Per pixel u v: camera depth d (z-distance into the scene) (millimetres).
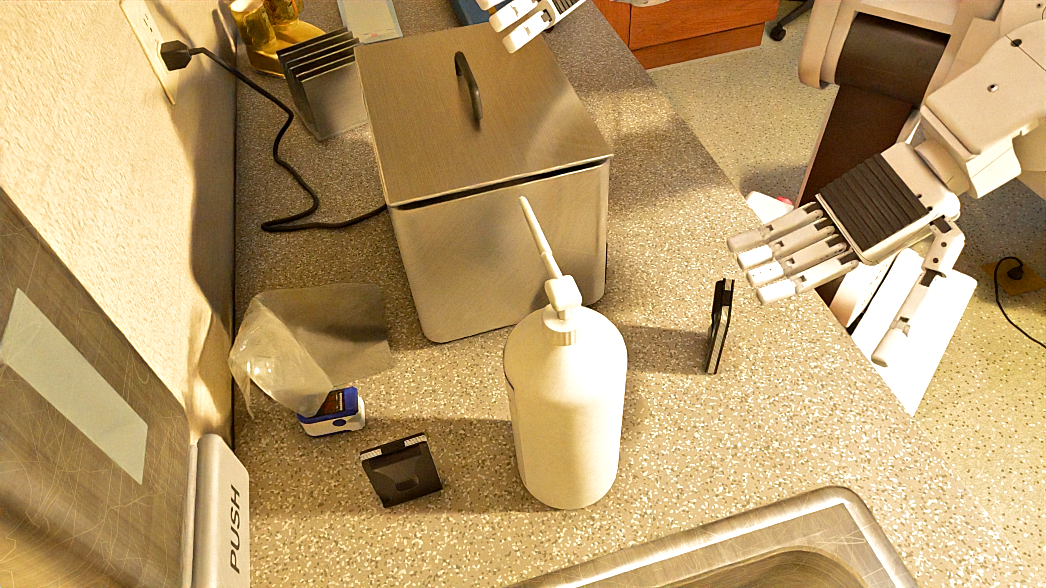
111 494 243
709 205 836
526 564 563
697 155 901
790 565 579
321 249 827
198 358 630
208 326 680
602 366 467
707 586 565
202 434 593
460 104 644
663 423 642
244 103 1053
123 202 551
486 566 564
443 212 575
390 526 592
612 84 1025
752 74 2637
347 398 645
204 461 334
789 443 620
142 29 692
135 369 286
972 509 570
